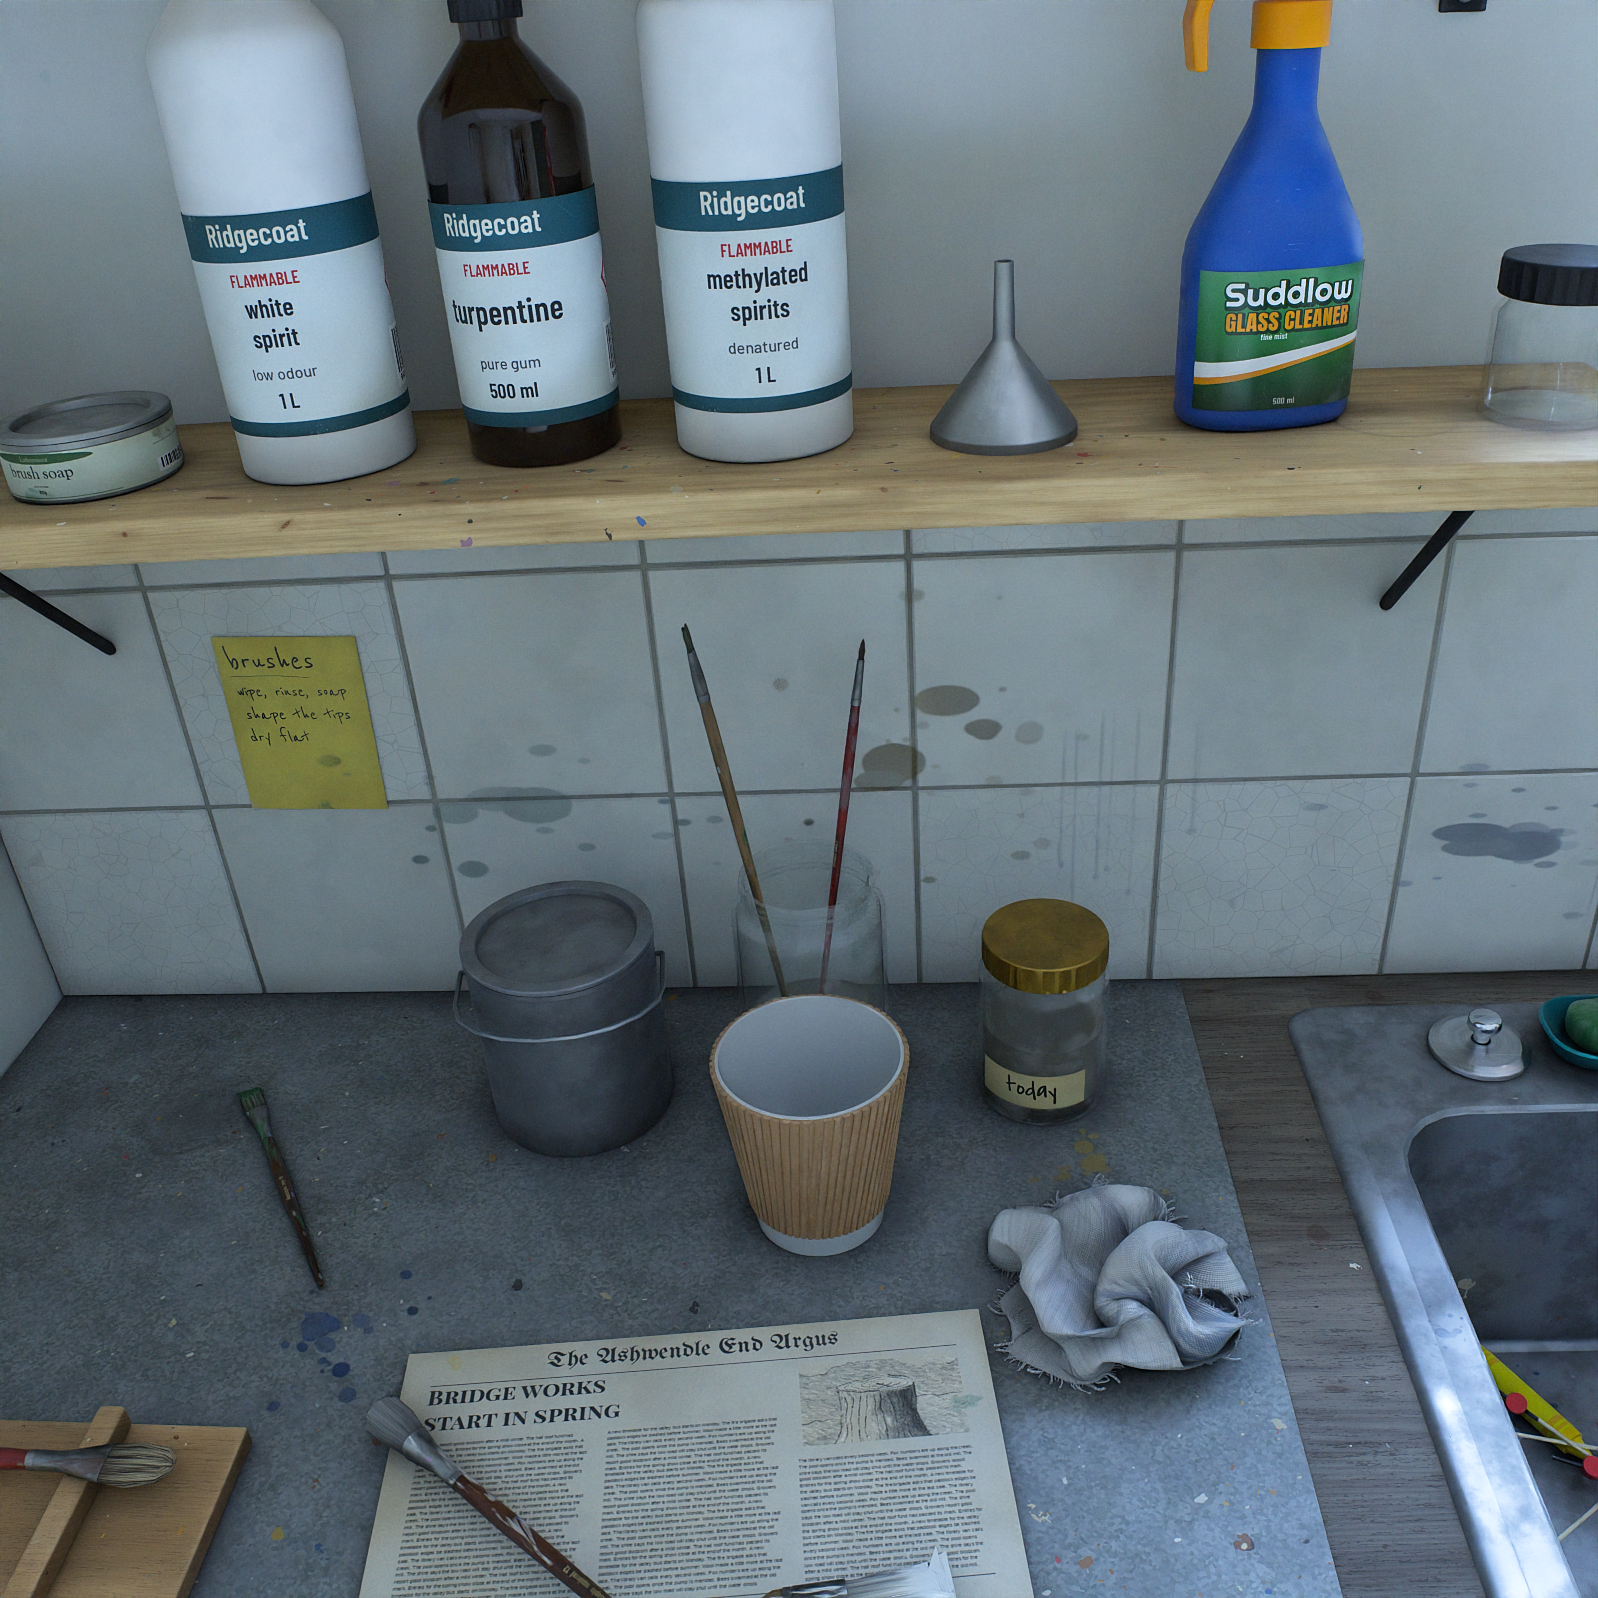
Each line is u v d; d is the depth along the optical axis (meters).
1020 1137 0.856
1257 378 0.668
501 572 0.854
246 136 0.622
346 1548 0.653
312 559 0.854
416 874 0.963
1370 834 0.911
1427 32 0.694
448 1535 0.651
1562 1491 0.841
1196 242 0.654
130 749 0.926
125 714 0.914
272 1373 0.740
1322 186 0.636
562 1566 0.614
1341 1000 0.947
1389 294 0.757
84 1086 0.945
